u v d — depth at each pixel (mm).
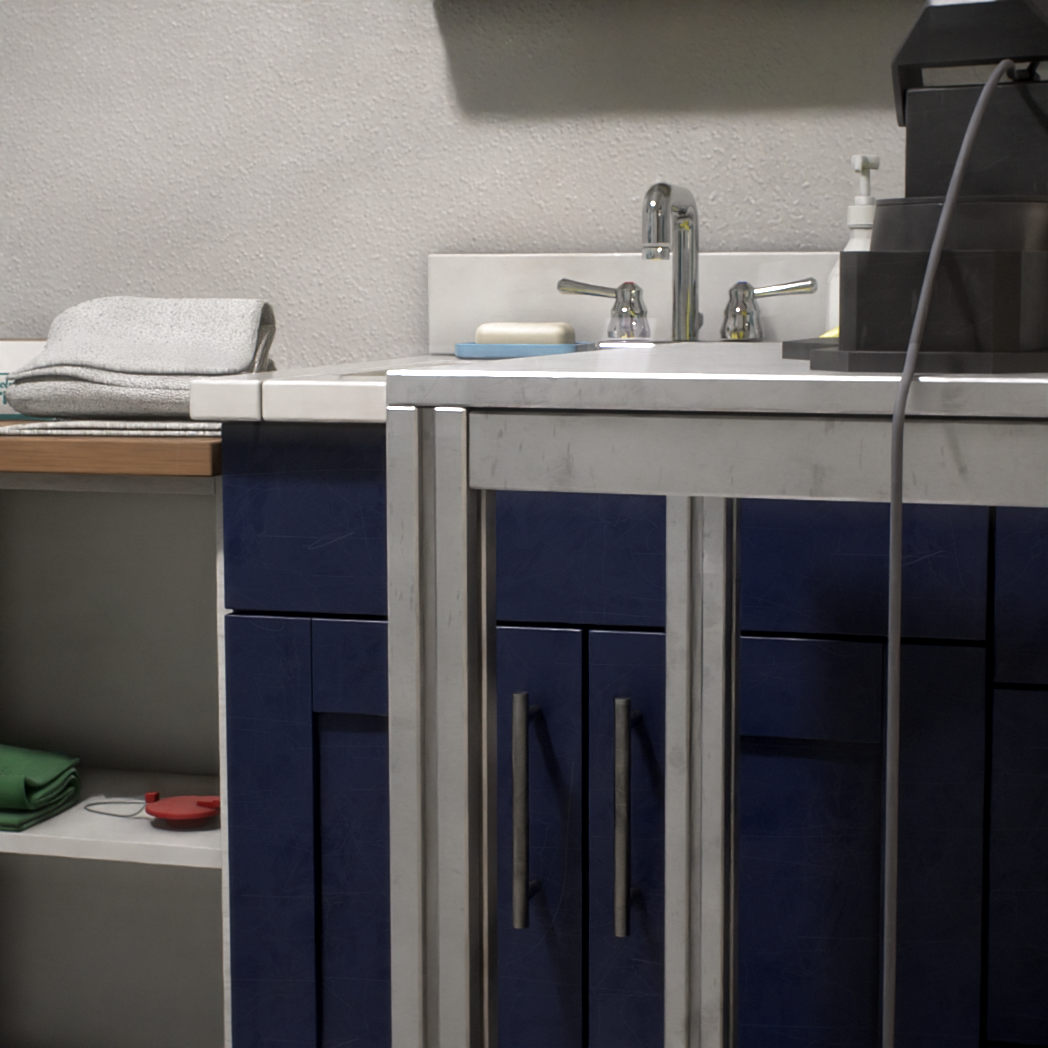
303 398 1655
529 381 1042
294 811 1718
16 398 1979
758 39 2087
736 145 2103
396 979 1097
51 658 2322
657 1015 1652
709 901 1504
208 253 2264
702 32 2101
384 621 1682
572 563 1635
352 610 1688
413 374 1062
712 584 1481
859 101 2067
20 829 2050
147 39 2259
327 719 1711
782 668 1600
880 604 1575
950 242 1145
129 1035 2341
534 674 1652
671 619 1494
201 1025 2316
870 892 1606
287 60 2220
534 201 2163
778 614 1596
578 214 2152
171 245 2275
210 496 2253
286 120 2226
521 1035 1684
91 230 2298
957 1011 1589
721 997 1509
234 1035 1752
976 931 1579
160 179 2271
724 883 1503
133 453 1912
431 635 1080
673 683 1498
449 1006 1088
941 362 1018
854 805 1603
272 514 1698
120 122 2277
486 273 2163
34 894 2356
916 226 1157
